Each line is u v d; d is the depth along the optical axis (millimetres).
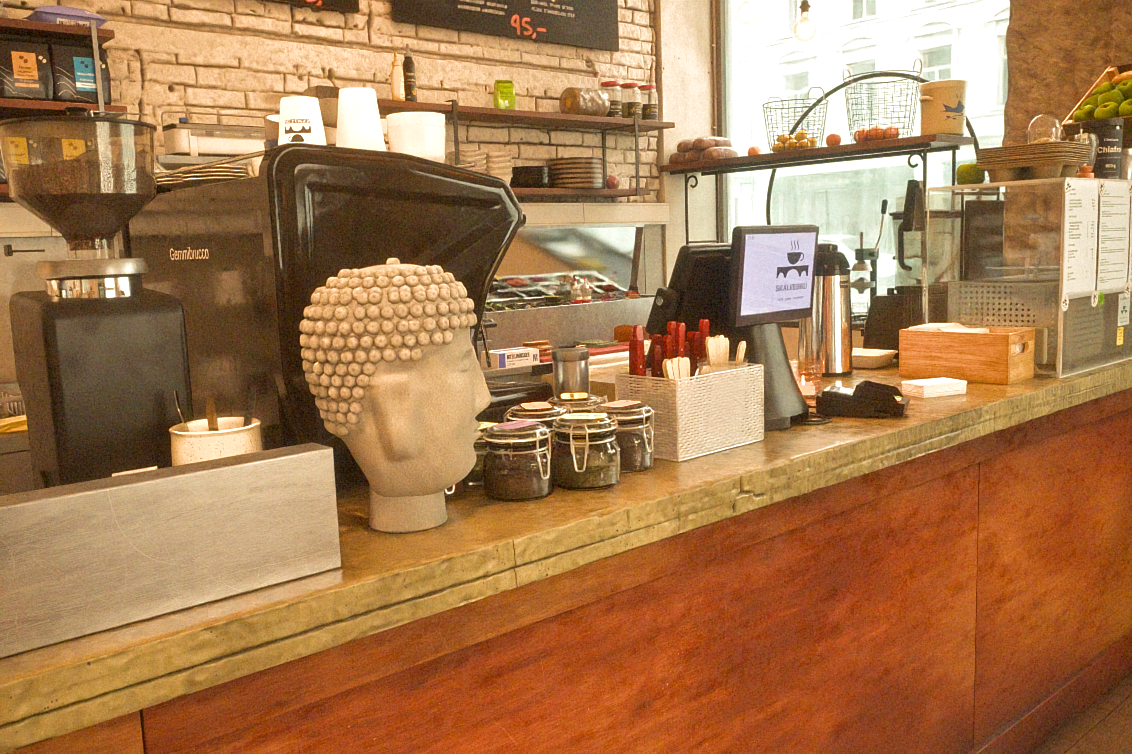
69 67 3355
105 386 1314
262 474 1126
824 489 1865
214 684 1048
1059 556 2668
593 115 5028
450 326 1282
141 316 1338
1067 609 2734
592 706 1521
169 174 1782
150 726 1054
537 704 1445
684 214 5770
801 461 1723
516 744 1424
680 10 5614
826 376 2679
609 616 1530
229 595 1111
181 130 3629
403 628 1258
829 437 1873
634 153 5502
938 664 2258
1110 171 2749
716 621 1707
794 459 1710
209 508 1088
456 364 1308
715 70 5851
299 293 1483
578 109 4938
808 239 2015
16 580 965
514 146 4942
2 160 3248
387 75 4435
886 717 2120
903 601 2130
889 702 2124
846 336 2677
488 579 1281
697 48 5732
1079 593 2782
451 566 1241
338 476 1699
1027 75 4046
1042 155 2467
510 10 4798
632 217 5441
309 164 1470
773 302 1974
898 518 2088
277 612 1088
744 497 1621
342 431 1285
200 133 3675
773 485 1674
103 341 1308
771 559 1799
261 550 1132
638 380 1757
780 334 2025
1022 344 2513
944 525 2225
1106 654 2915
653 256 5652
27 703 926
